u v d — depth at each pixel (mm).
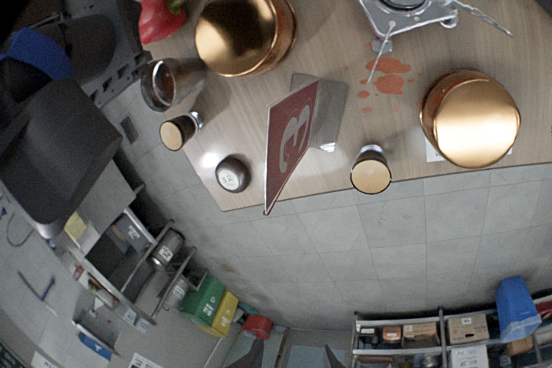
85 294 1131
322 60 235
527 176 985
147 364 1546
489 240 1347
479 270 1568
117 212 1231
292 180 363
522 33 149
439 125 219
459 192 1157
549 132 220
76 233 838
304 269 1886
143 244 1460
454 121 212
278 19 170
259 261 1931
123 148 1304
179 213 1699
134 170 1449
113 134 70
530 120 221
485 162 234
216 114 299
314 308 2390
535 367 1117
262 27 175
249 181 369
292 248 1719
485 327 1632
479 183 1092
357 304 2170
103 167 85
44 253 772
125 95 988
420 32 191
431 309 2067
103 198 1112
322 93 264
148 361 1574
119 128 1175
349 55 226
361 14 190
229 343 2841
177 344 2024
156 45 218
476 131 213
